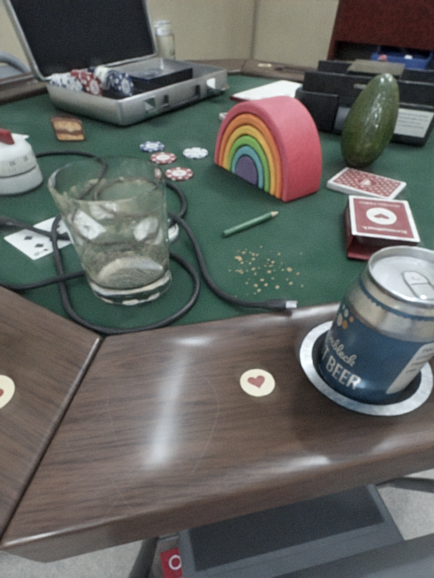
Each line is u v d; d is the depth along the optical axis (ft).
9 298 0.908
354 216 1.152
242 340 0.822
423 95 1.587
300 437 0.660
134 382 0.738
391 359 0.616
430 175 1.527
